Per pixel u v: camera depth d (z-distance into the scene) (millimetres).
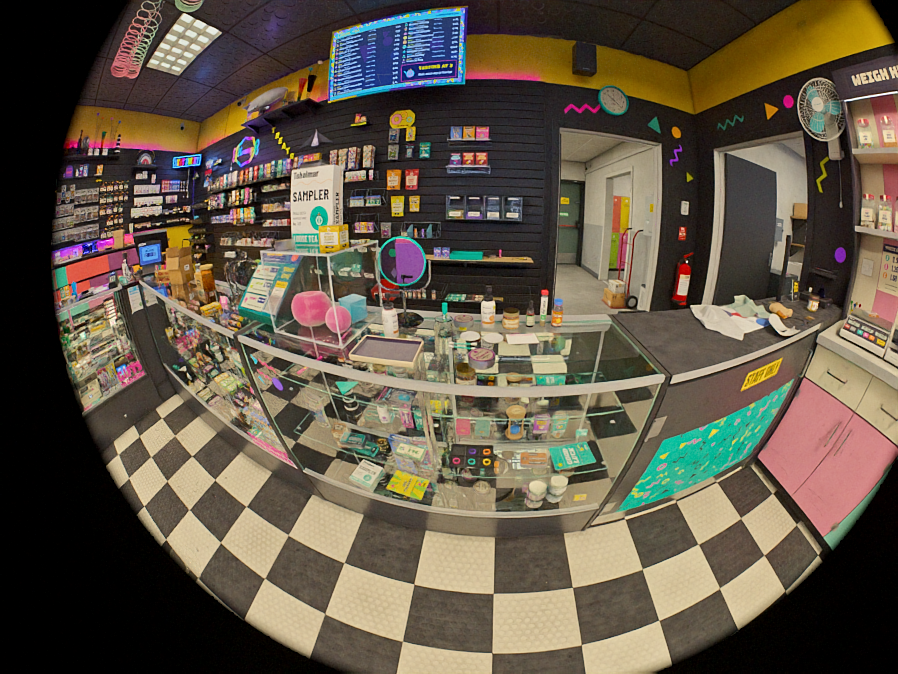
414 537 573
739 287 1910
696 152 2010
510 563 484
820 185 668
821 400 335
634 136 1997
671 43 1508
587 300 3759
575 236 6320
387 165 2056
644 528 544
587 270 5687
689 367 479
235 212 1951
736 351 494
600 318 823
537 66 1919
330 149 2023
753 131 1216
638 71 1892
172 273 626
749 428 536
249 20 786
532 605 268
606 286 4501
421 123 1997
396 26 1428
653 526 537
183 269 692
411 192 2094
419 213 2139
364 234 2154
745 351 480
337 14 1235
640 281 3325
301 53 1600
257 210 2113
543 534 615
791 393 523
